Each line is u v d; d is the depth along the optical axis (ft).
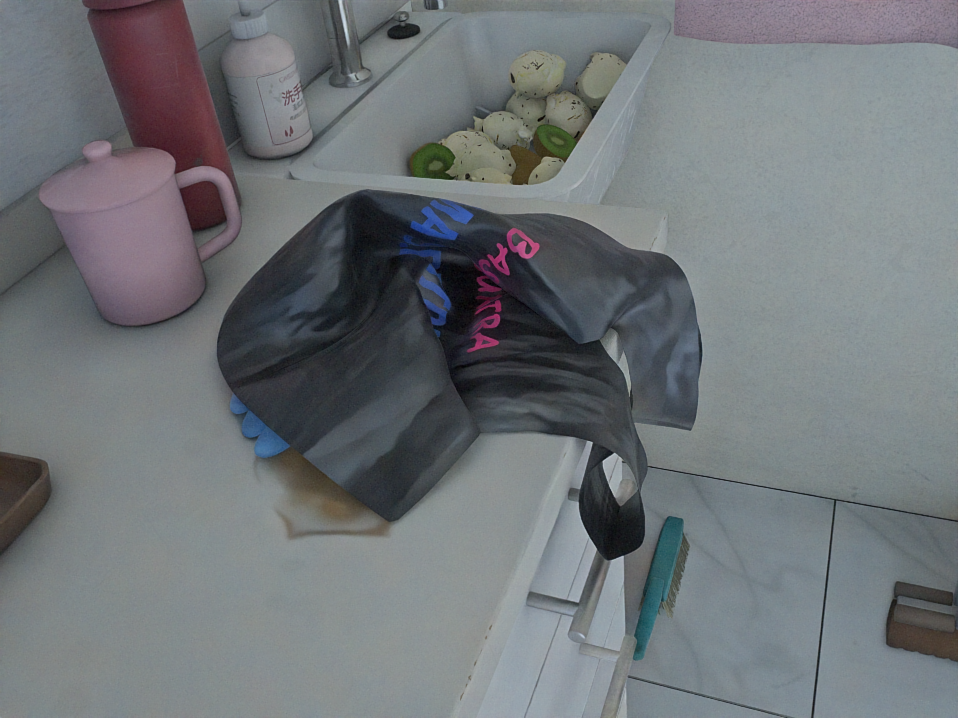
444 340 1.893
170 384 1.937
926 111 3.727
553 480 1.604
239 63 2.809
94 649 1.421
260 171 2.947
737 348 4.747
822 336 4.528
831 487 5.086
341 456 1.630
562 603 1.939
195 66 2.269
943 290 4.163
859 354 4.516
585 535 2.432
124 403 1.903
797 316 4.509
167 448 1.776
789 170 4.077
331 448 1.638
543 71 3.607
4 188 2.322
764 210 4.234
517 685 1.991
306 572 1.497
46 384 1.985
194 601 1.474
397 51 3.696
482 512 1.559
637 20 3.699
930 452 4.716
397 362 1.684
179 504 1.652
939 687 4.192
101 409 1.895
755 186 4.179
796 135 3.972
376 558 1.504
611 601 2.935
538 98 3.778
